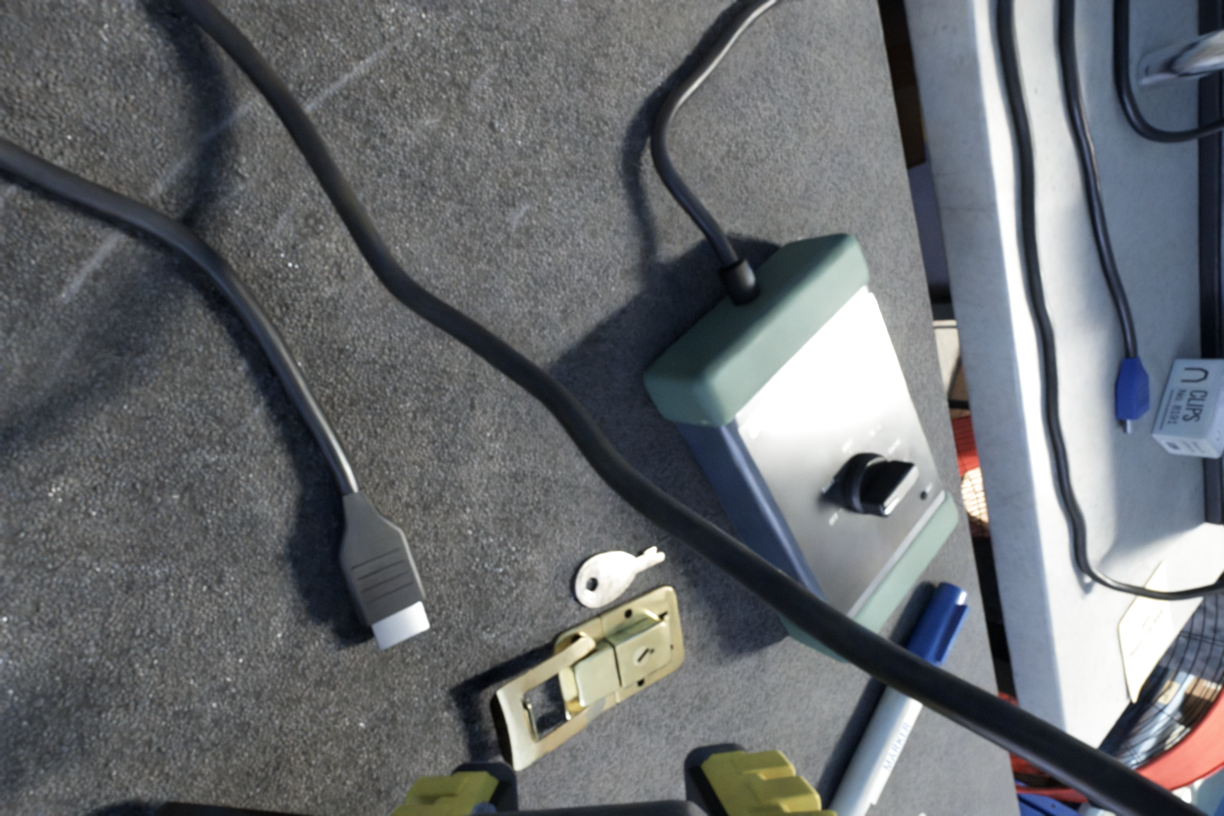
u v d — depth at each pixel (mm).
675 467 249
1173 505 475
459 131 190
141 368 157
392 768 204
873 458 249
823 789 326
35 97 142
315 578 185
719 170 242
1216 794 1494
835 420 242
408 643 202
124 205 147
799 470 235
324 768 193
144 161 153
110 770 164
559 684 232
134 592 162
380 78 177
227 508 171
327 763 193
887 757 321
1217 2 381
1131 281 392
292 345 174
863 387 249
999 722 85
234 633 175
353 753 197
